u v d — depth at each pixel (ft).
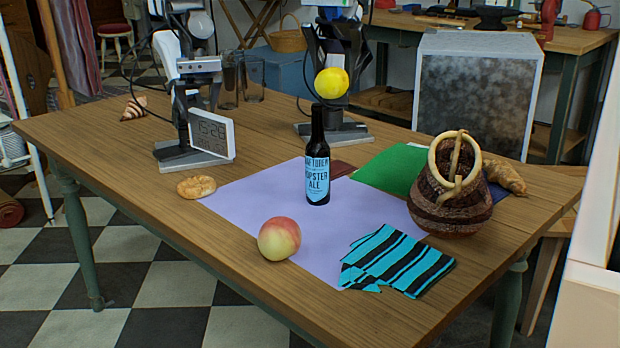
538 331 6.124
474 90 6.988
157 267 7.358
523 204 3.794
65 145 4.919
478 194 3.217
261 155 4.649
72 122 5.485
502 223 3.567
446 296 2.883
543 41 7.995
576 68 8.109
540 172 4.265
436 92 7.128
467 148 3.664
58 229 8.308
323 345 3.150
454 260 3.123
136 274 7.218
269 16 13.795
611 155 1.266
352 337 2.610
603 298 0.820
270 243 3.078
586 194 1.090
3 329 6.275
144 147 4.850
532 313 5.944
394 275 3.022
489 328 6.179
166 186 4.128
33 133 5.212
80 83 8.668
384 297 2.883
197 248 3.387
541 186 4.043
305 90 11.739
